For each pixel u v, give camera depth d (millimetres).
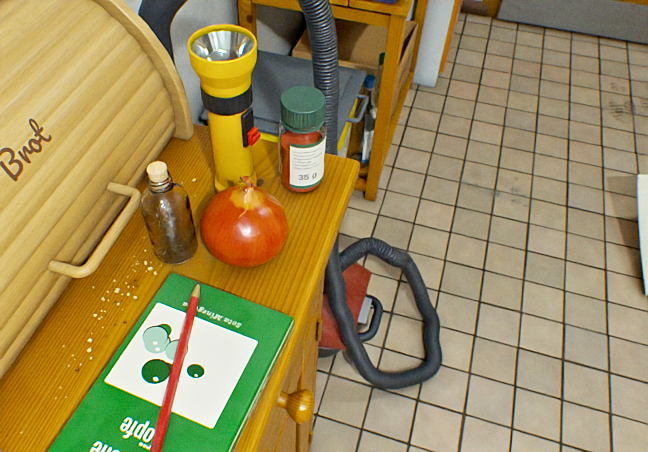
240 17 1414
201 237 530
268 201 479
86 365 446
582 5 2263
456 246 1632
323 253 521
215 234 466
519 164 1853
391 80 1411
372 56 2024
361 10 1311
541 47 2289
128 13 521
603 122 1994
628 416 1318
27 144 434
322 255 519
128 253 517
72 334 464
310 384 894
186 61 1234
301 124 500
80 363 447
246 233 460
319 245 525
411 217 1701
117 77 511
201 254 517
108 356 451
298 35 2031
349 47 2030
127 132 519
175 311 460
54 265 446
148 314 458
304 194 566
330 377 1371
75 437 394
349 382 1363
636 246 1640
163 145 587
